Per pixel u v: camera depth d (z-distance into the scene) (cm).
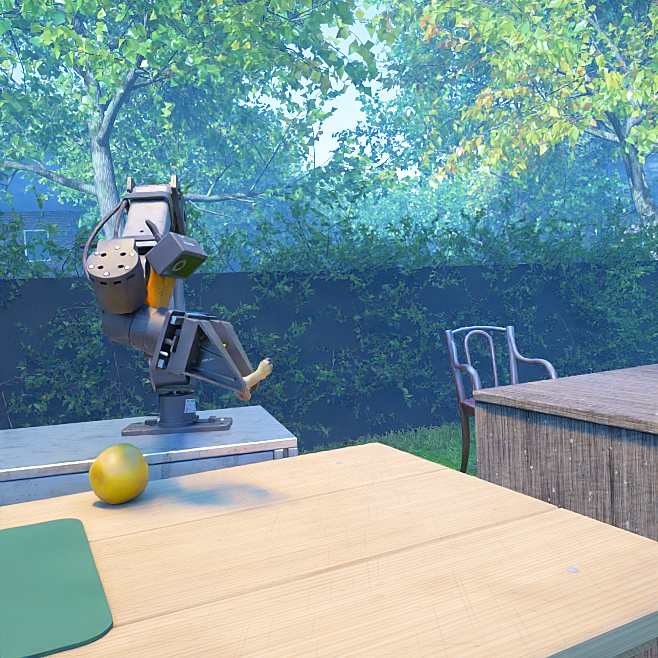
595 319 529.5
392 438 420.0
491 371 479.5
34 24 962.7
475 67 1861.3
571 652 43.2
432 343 416.2
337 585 53.8
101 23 1010.9
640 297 554.7
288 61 986.9
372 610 49.2
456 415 463.9
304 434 409.8
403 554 59.5
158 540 66.1
